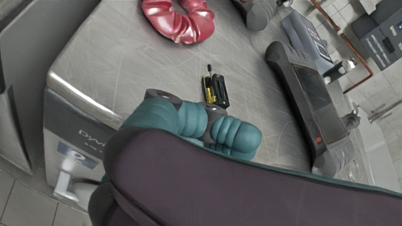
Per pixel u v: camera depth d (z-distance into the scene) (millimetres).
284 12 640
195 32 263
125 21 206
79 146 185
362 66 1020
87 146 182
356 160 452
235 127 82
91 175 271
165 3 240
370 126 1178
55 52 302
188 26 249
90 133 162
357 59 989
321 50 520
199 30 263
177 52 243
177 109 74
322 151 296
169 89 207
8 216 340
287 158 280
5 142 252
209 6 350
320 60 480
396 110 1308
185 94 219
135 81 181
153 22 224
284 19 554
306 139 341
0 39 105
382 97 1195
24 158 305
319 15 837
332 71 560
